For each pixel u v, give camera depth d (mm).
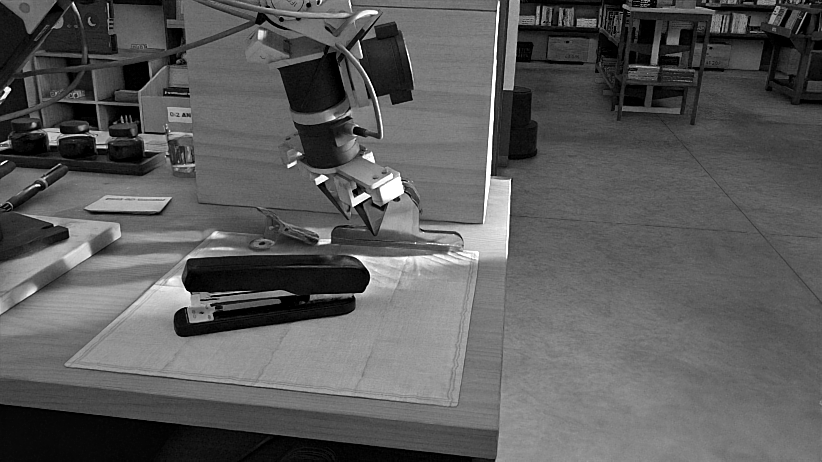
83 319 629
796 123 6184
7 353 573
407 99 696
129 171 1032
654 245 3404
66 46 4411
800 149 5298
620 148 5170
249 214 893
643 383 2281
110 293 678
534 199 4009
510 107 4489
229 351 584
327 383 544
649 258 3252
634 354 2449
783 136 5691
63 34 4387
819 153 5199
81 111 4880
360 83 666
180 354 577
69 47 4410
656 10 5730
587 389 2240
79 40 4386
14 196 885
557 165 4691
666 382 2290
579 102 6821
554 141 5314
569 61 9609
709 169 4705
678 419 2105
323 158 710
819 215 3888
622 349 2478
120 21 4656
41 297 666
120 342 592
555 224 3637
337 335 614
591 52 9533
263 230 843
